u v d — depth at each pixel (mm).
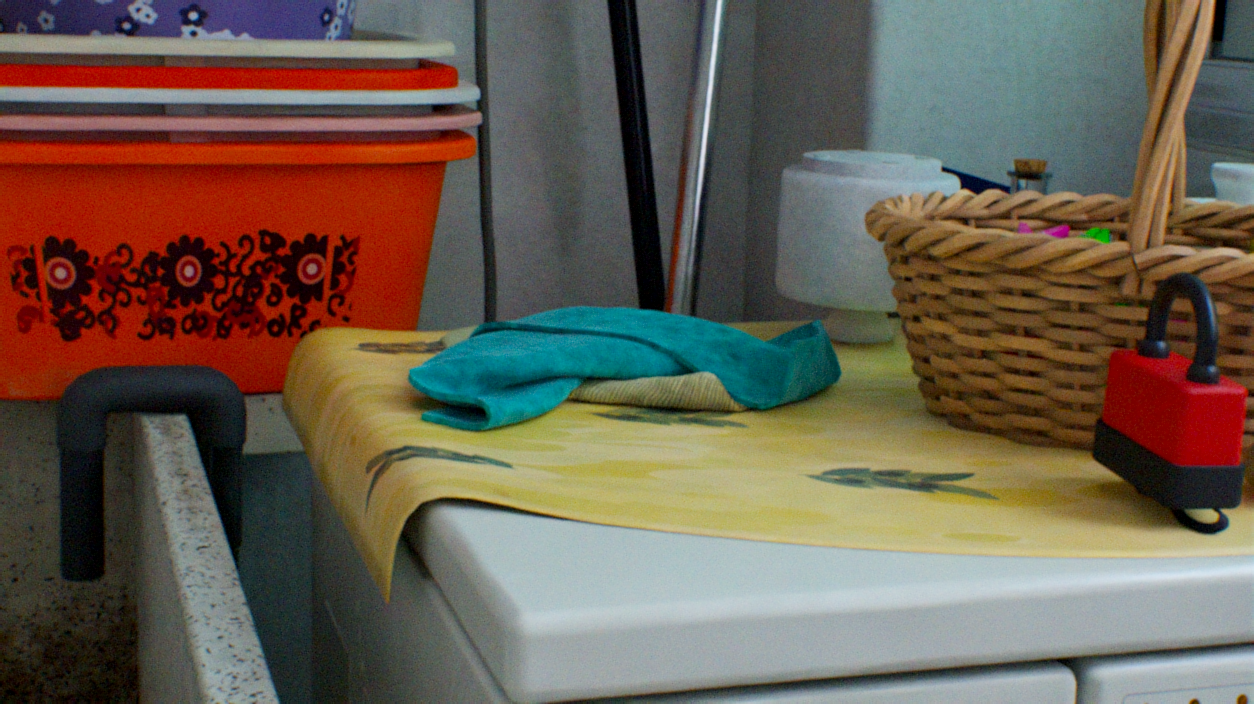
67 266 1133
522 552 669
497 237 1503
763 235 1528
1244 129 1320
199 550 881
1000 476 787
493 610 624
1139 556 684
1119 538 705
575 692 613
